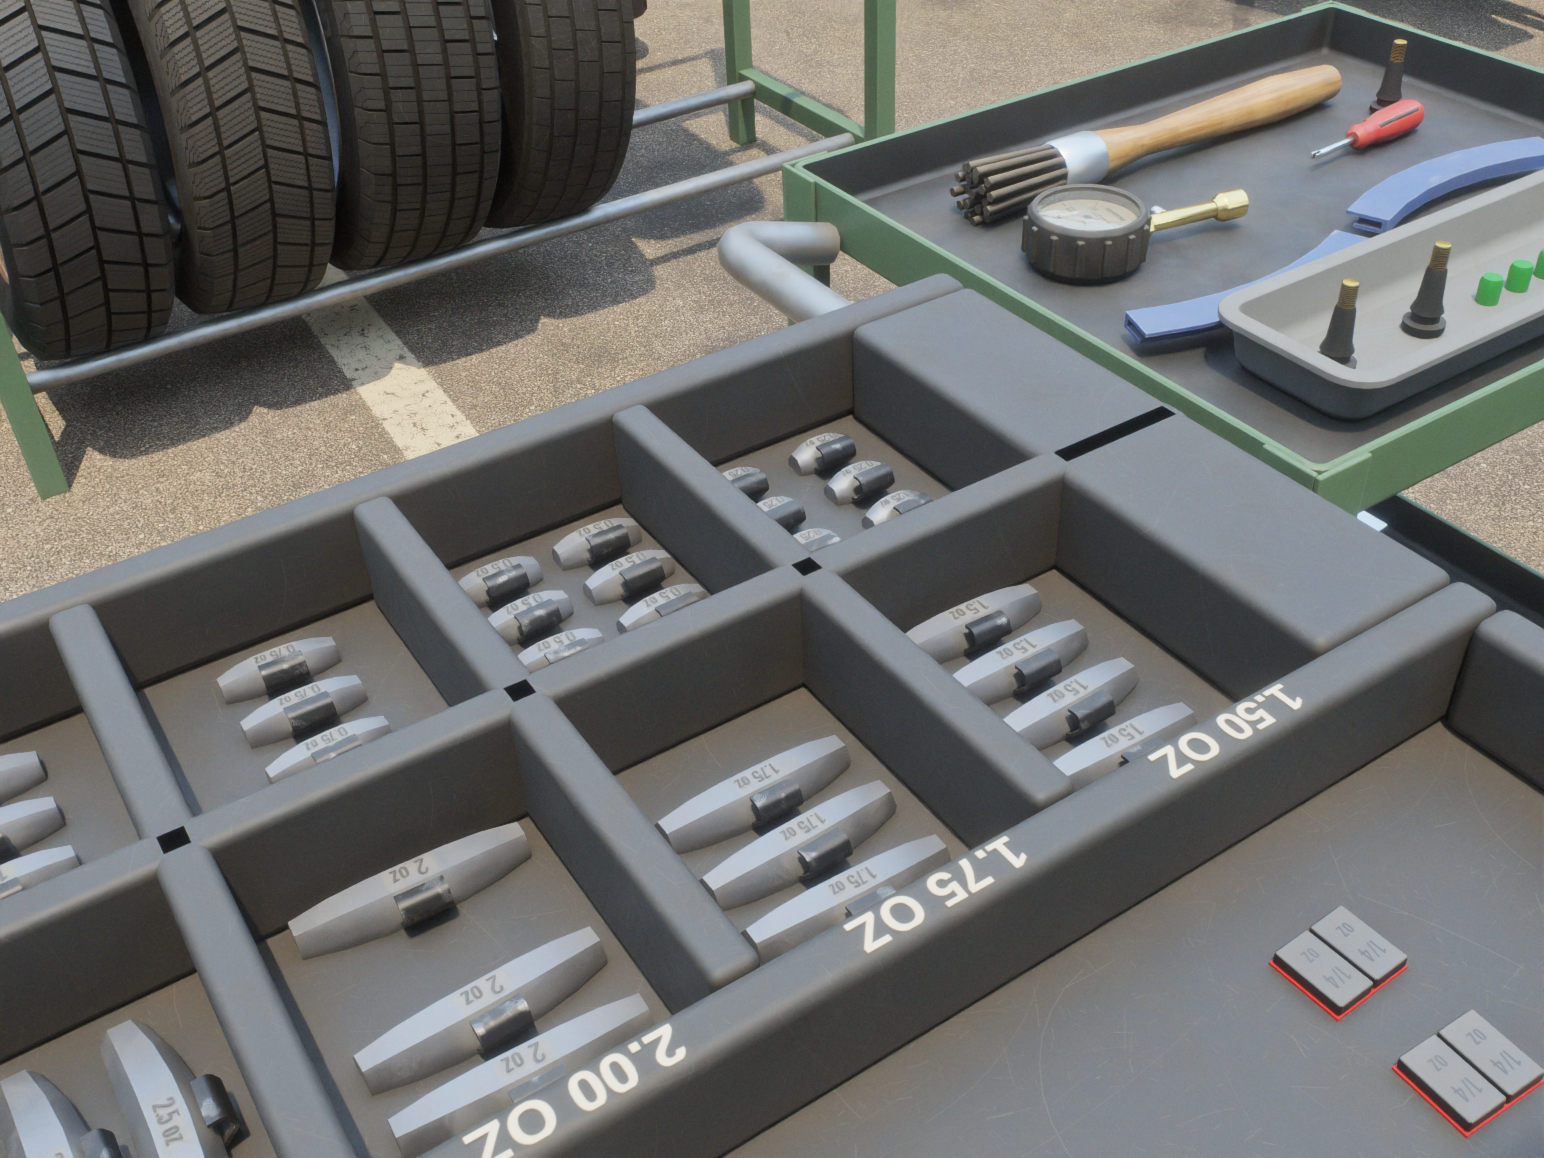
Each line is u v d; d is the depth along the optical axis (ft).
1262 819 1.217
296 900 1.173
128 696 1.231
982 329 1.653
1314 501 1.384
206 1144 1.009
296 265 6.568
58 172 5.677
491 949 1.165
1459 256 2.477
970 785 1.183
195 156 5.948
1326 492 1.899
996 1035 1.090
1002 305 2.309
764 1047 0.976
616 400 1.563
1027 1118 1.038
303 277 6.676
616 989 1.132
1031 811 1.120
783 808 1.231
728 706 1.339
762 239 2.519
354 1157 0.905
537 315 7.639
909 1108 1.047
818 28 10.857
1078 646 1.396
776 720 1.353
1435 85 3.105
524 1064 1.044
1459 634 1.251
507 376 7.177
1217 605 1.319
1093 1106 1.043
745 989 0.986
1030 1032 1.091
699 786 1.293
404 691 1.400
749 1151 1.025
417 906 1.157
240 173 6.044
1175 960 1.136
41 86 5.577
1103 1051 1.077
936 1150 1.021
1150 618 1.405
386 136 6.249
